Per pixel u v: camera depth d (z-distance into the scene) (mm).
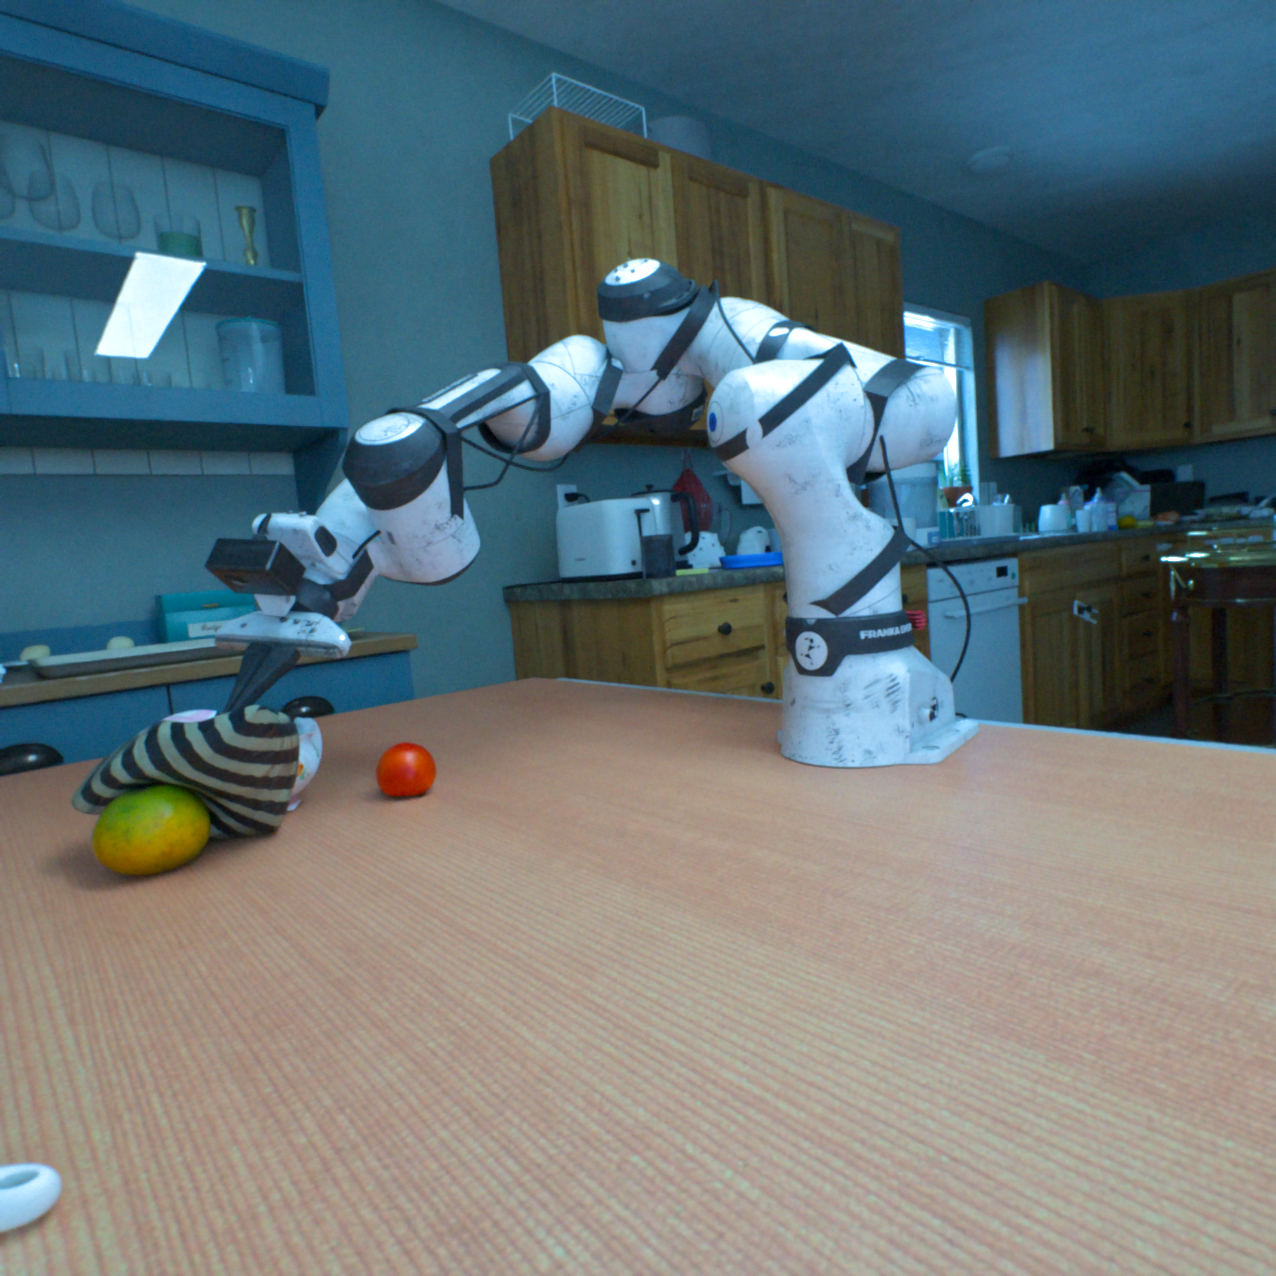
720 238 2310
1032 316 3744
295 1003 411
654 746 908
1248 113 3030
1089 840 537
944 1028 346
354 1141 306
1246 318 3850
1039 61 2579
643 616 1810
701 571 1955
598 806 702
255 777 642
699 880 524
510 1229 259
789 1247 244
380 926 495
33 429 1400
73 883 617
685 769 799
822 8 2237
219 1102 336
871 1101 305
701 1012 373
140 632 1668
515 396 878
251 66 1485
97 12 1330
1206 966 376
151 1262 258
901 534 772
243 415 1504
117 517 1660
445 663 2135
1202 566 2551
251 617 779
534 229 2068
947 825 586
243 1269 252
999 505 2783
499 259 2207
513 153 2098
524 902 512
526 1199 271
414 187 2055
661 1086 323
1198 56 2625
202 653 1376
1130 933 412
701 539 2310
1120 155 3292
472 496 2177
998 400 3910
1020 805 616
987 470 3967
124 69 1374
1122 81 2737
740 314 901
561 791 758
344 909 525
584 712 1152
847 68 2530
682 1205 263
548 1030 369
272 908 536
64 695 1236
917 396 757
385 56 2001
